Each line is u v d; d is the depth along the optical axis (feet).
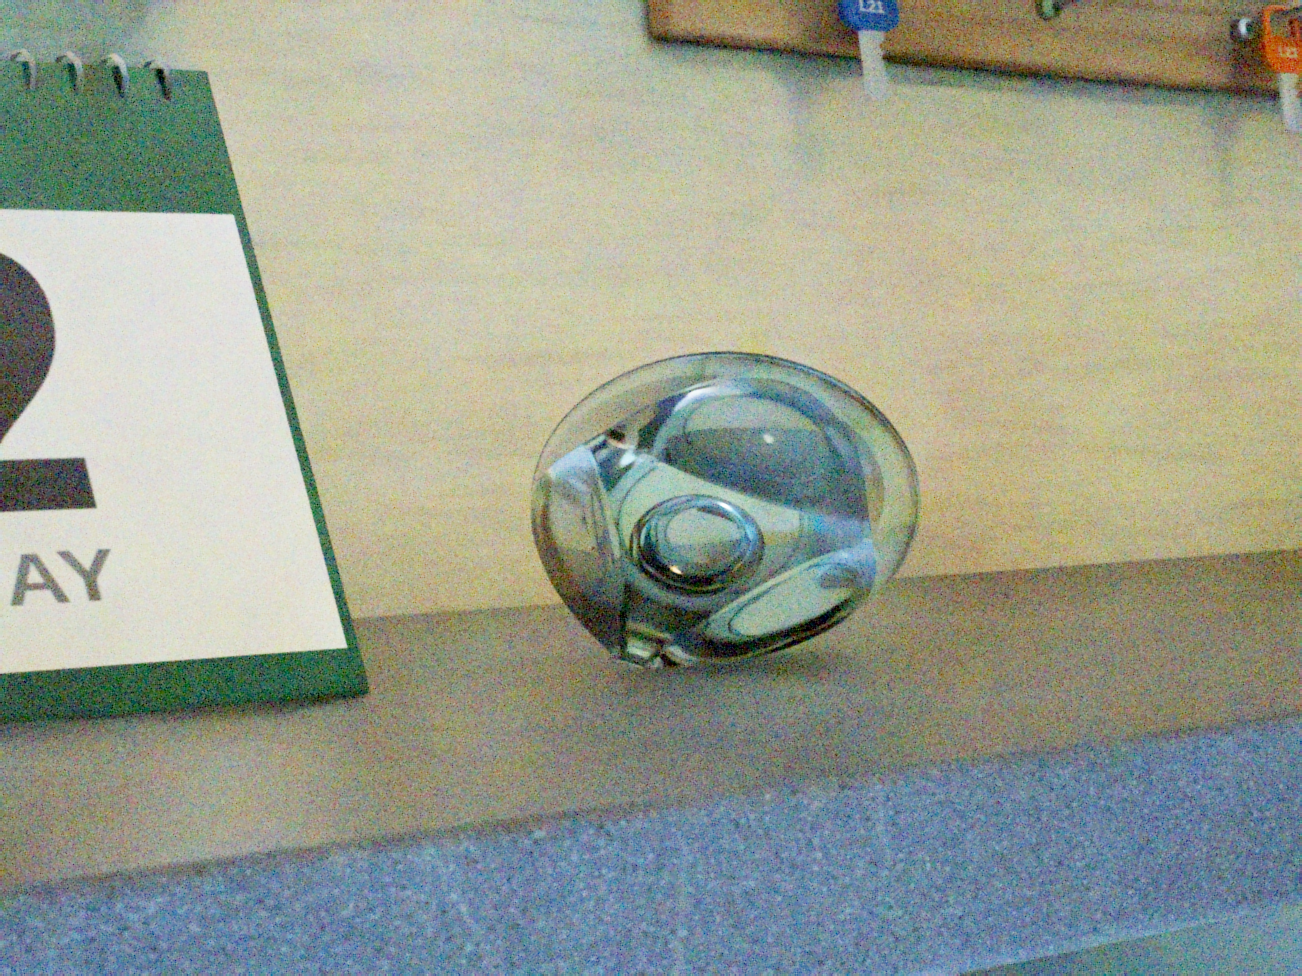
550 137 2.784
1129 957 2.879
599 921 0.975
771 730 1.256
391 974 0.918
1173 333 3.384
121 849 0.917
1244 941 2.784
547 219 2.776
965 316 3.153
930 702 1.374
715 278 2.915
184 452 1.590
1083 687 1.429
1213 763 1.192
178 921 0.869
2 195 1.591
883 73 2.923
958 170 3.158
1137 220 3.352
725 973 1.011
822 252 3.016
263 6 2.576
